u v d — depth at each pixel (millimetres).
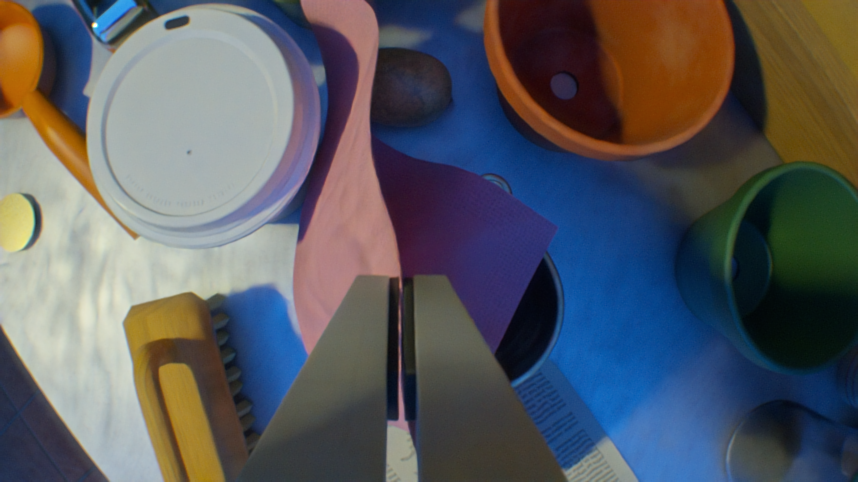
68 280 326
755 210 330
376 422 90
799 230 315
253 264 333
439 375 101
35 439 1123
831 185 269
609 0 308
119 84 207
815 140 308
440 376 101
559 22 338
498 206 267
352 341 109
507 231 267
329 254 214
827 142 299
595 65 344
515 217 269
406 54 298
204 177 208
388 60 295
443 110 320
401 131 341
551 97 342
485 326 259
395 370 104
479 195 267
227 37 209
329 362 103
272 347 332
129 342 276
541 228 272
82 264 327
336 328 113
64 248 327
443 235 264
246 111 210
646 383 343
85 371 325
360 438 87
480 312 260
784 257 334
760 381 348
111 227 329
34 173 327
